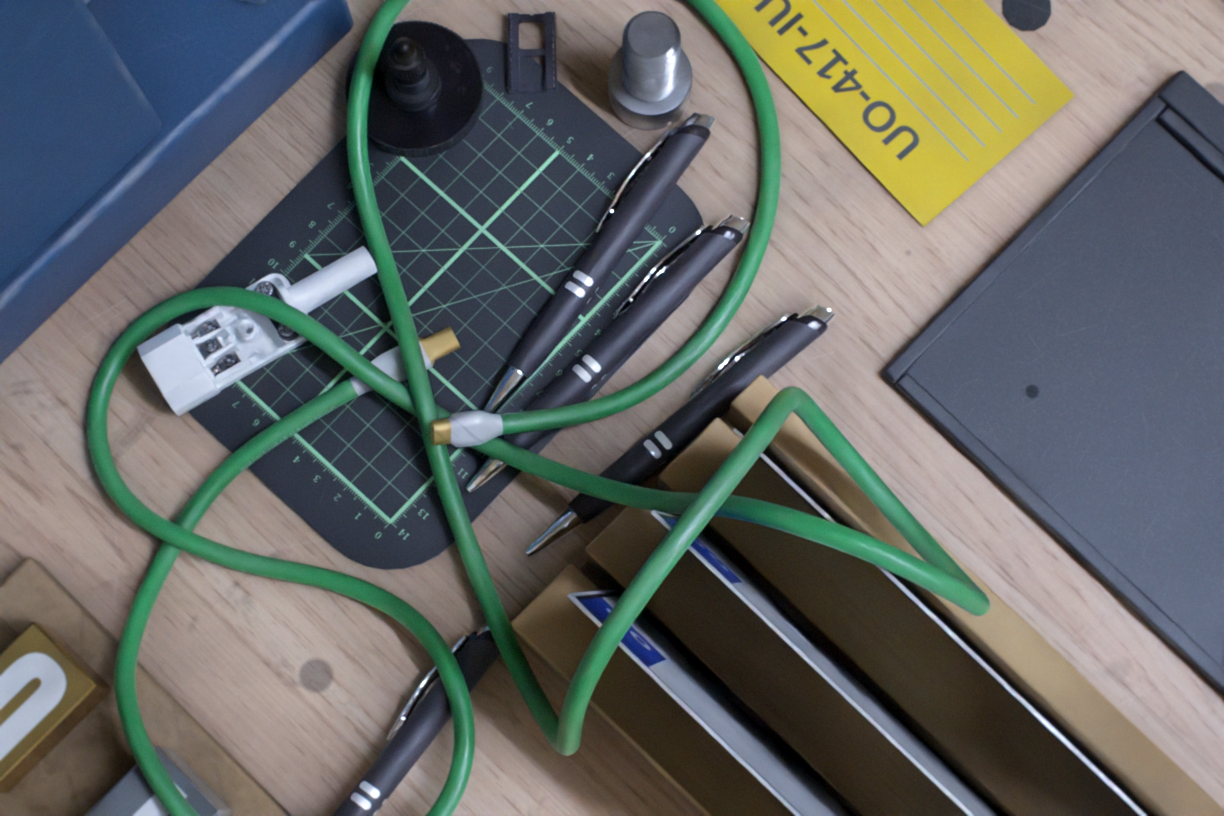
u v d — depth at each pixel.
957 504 0.867
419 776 0.852
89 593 0.864
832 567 0.819
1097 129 0.892
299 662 0.859
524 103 0.892
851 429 0.872
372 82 0.884
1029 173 0.889
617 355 0.865
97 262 0.873
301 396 0.873
